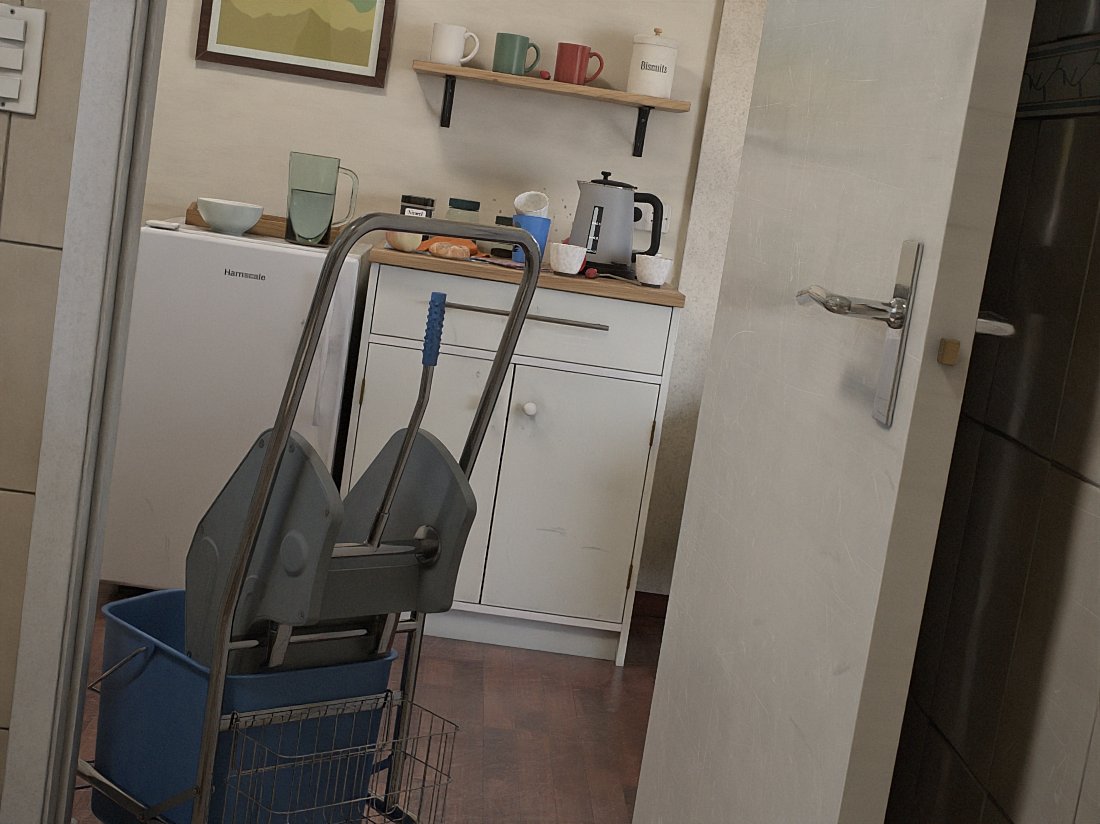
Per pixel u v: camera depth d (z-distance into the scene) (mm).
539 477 3887
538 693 3662
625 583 3930
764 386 1833
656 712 2152
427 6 4216
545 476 3887
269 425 3807
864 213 1558
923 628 1811
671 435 4371
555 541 3910
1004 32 1324
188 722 2222
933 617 1782
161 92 4222
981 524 1668
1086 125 1535
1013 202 1714
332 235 3986
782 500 1703
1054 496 1483
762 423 1821
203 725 2157
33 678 2148
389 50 4228
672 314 3845
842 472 1520
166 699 2259
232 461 3815
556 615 3936
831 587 1507
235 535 2201
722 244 4305
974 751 1594
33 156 2070
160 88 4220
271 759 2246
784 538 1678
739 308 1996
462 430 3865
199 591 2258
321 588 2095
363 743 2353
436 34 4113
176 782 2246
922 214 1399
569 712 3566
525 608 3930
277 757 2087
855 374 1521
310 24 4204
